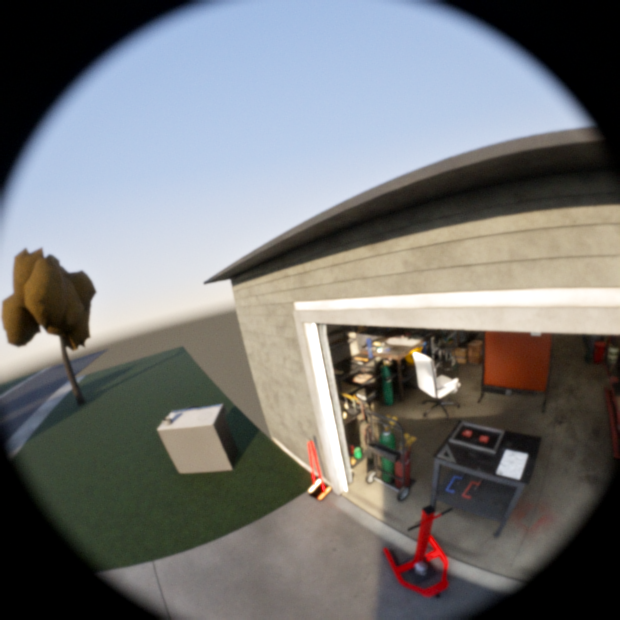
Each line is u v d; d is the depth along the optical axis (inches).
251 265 93.55
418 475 94.30
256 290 105.78
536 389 106.28
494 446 60.65
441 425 126.18
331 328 171.64
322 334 89.06
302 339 83.12
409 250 44.88
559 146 11.80
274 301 94.22
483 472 52.48
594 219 16.38
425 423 132.91
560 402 96.53
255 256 71.74
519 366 115.03
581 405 82.36
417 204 39.33
